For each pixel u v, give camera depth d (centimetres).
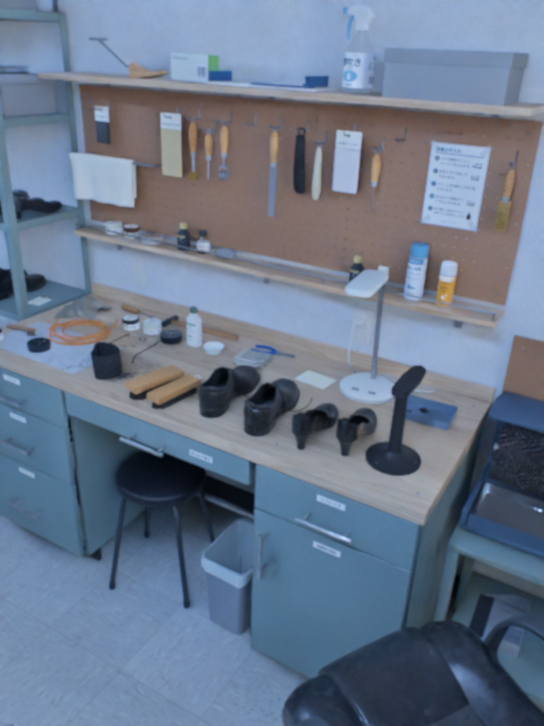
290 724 134.8
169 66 214.3
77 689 195.7
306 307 221.4
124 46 220.4
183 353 219.8
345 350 215.8
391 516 153.4
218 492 278.0
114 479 238.0
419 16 170.0
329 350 219.0
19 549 248.4
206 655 208.3
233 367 211.6
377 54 179.0
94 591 230.8
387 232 194.1
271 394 192.3
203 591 232.6
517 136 166.5
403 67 156.9
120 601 227.1
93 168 235.1
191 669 203.4
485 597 211.1
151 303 253.7
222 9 197.4
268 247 217.7
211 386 188.9
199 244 224.2
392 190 188.6
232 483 272.6
